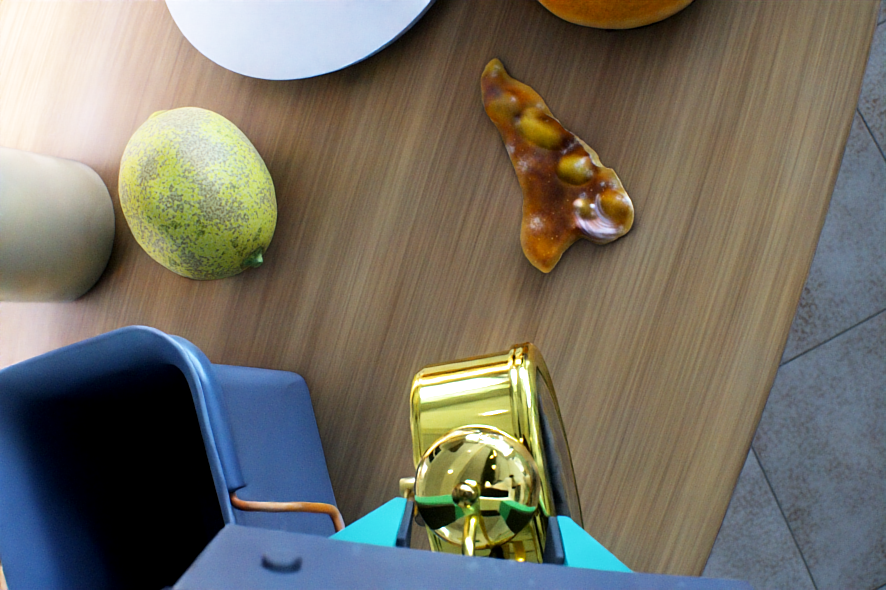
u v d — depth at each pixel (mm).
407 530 245
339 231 533
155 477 530
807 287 1298
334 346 533
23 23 614
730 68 466
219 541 163
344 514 531
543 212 493
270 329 546
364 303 528
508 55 503
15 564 439
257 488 452
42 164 536
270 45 530
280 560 153
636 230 481
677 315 474
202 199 485
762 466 1315
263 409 477
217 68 561
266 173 514
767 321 460
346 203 532
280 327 544
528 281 499
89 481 484
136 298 577
